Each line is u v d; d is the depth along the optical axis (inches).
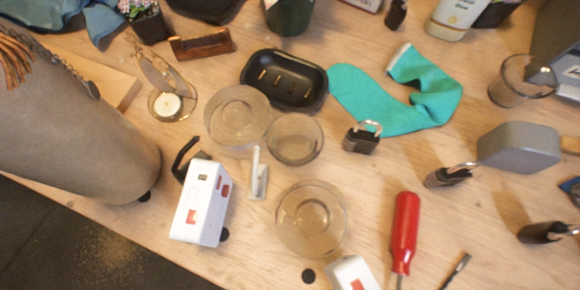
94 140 10.53
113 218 15.14
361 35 19.47
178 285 45.34
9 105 7.57
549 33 17.53
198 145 16.61
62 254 47.04
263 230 14.91
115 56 18.88
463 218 15.10
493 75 18.31
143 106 17.54
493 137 15.04
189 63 18.66
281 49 19.05
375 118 17.01
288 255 14.47
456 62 18.67
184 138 16.77
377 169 16.08
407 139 16.73
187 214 11.82
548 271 14.19
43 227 48.58
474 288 13.91
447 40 19.14
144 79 18.23
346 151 16.47
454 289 13.89
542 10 19.47
